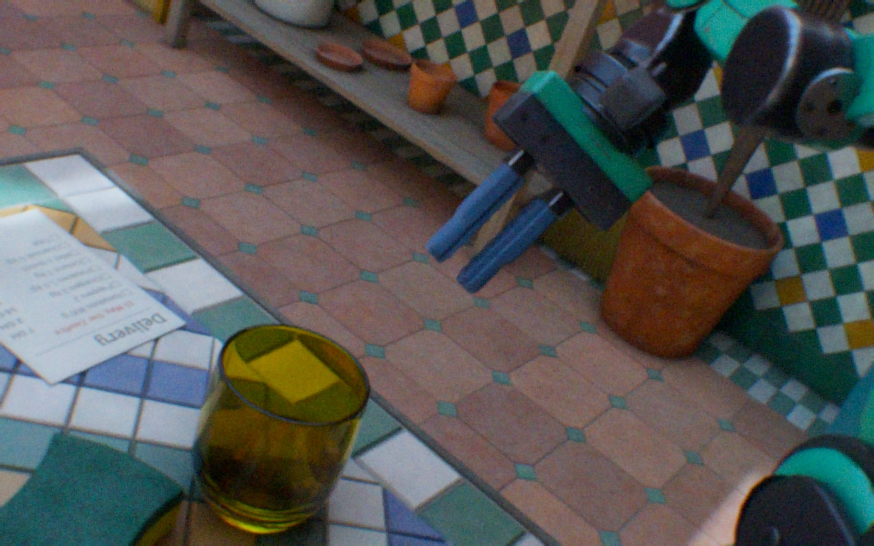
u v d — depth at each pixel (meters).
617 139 0.468
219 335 0.620
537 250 2.626
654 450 2.019
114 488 0.451
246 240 2.171
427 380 1.958
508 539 0.552
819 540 0.270
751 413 2.282
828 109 0.378
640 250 2.266
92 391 0.538
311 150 2.675
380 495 0.547
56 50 2.666
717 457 2.077
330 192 2.502
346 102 3.055
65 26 2.822
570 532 1.719
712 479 2.003
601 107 0.463
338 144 2.768
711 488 1.975
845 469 0.284
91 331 0.578
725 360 2.463
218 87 2.821
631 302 2.320
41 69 2.539
